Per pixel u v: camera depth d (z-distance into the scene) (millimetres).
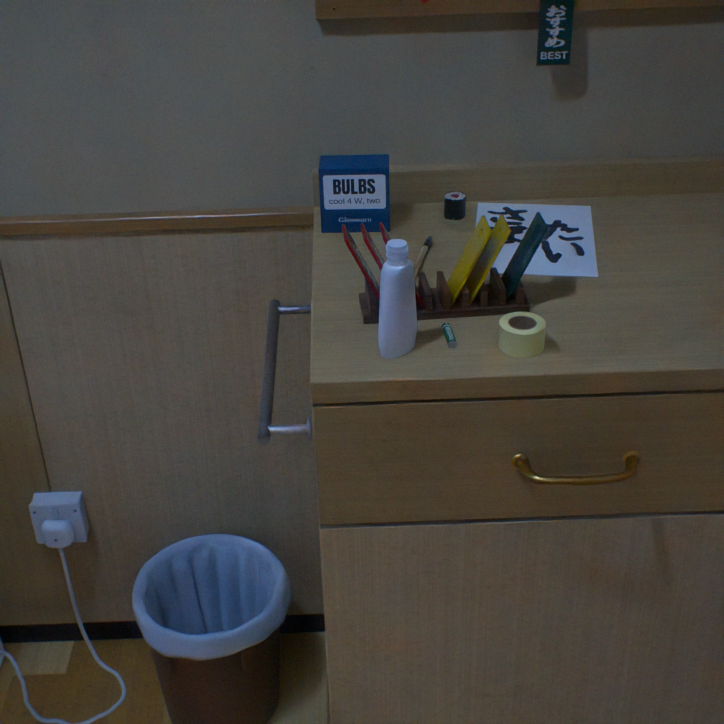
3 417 1792
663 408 1230
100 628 2056
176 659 1749
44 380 1757
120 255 1645
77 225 1611
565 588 1370
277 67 1521
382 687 1455
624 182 1595
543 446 1254
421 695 1465
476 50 1515
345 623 1392
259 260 1655
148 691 1964
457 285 1306
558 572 1355
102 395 1775
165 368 1751
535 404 1223
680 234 1489
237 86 1533
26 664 2026
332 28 1494
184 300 1688
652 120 1574
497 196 1601
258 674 1807
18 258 1644
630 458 1253
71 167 1590
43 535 1846
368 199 1494
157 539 1936
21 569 1964
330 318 1319
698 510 1309
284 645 2049
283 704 1931
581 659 1436
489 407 1224
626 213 1552
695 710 1493
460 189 1594
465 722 1494
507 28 1500
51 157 1581
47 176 1596
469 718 1490
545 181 1591
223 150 1582
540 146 1590
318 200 1598
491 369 1212
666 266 1411
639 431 1246
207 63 1515
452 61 1522
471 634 1408
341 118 1561
